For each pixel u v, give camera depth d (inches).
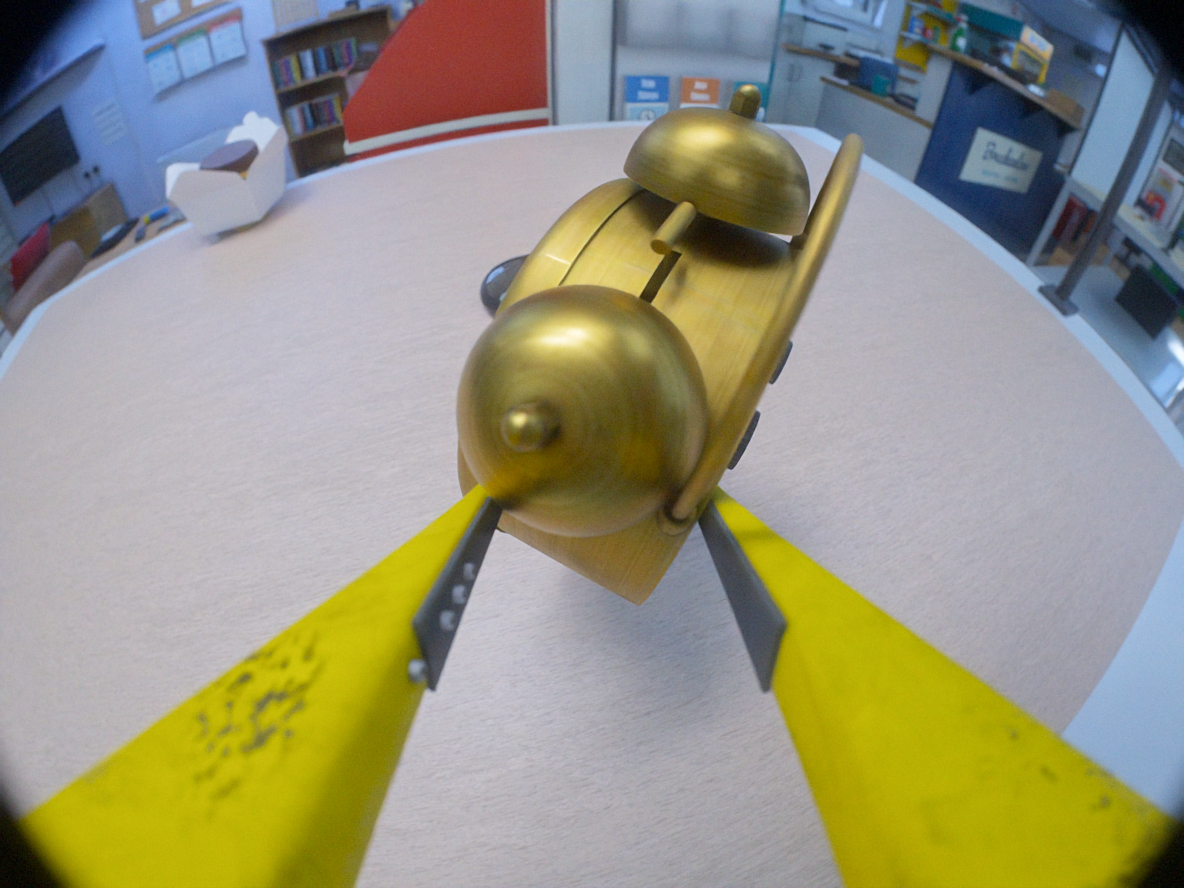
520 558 9.30
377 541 9.38
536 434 2.40
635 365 2.61
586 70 29.91
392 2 71.37
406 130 30.46
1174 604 7.61
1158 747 5.17
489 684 7.76
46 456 10.20
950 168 56.79
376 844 5.78
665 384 2.68
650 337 2.72
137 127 62.01
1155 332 58.46
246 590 8.42
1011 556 9.21
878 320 14.78
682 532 3.68
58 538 8.40
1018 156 57.10
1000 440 11.59
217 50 59.58
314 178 23.51
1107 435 12.05
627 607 8.74
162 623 7.63
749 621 2.47
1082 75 99.52
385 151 31.05
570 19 26.14
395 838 5.90
